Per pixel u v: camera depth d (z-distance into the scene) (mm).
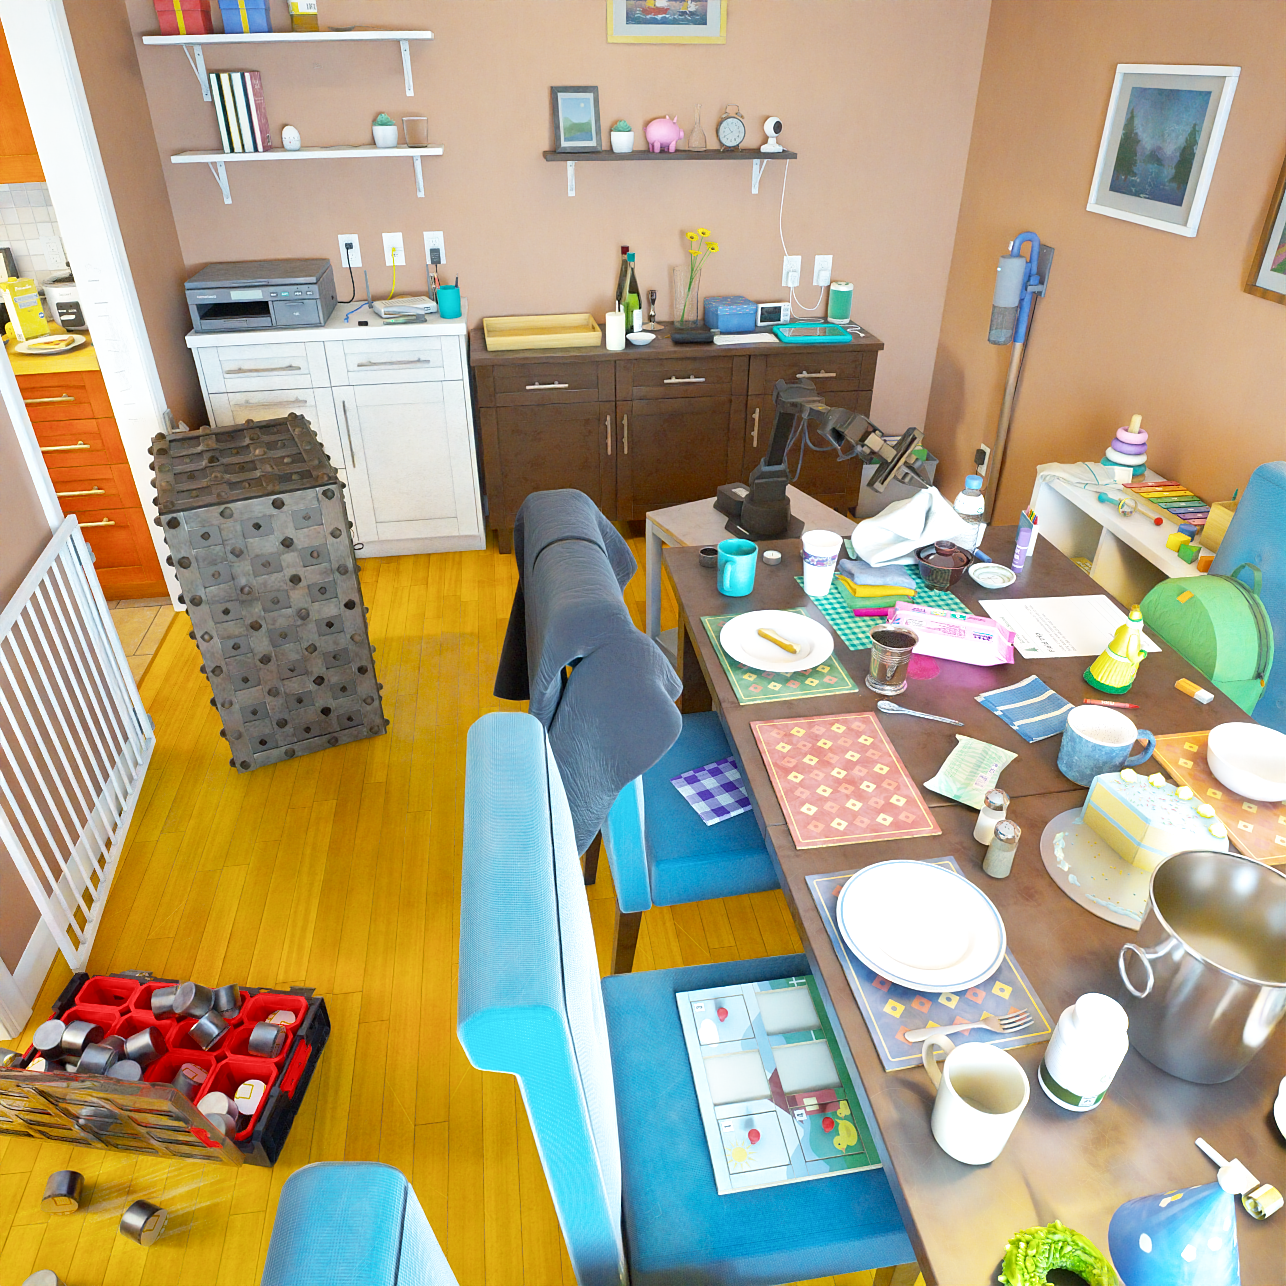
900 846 1286
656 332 3498
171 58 2938
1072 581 1943
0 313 3183
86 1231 1524
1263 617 1702
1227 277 2283
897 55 3269
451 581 3483
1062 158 2910
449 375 3231
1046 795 1375
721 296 3646
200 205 3185
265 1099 1637
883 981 1090
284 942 2056
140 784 2412
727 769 1834
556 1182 941
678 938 2075
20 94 2648
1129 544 2265
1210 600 1718
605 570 1446
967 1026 1028
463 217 3345
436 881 2215
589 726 1339
